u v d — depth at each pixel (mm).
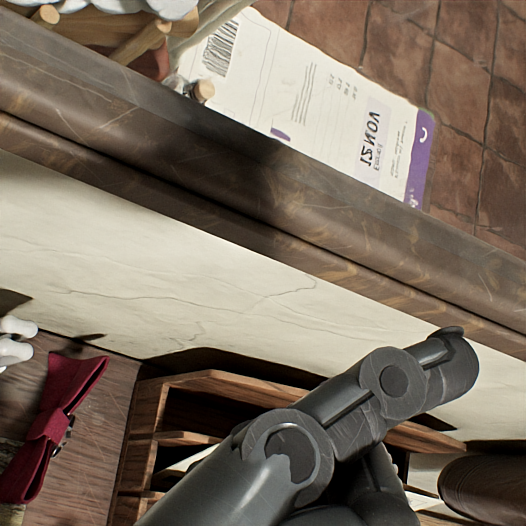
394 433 754
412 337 568
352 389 227
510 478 785
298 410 218
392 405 228
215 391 705
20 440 692
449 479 856
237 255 483
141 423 720
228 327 622
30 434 672
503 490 772
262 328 610
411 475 1106
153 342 700
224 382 667
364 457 233
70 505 705
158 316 627
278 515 204
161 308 606
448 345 241
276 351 662
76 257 536
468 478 829
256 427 213
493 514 786
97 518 715
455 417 764
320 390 228
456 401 710
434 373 235
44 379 710
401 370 231
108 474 726
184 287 553
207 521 197
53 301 637
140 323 653
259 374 743
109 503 723
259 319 591
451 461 884
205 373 662
